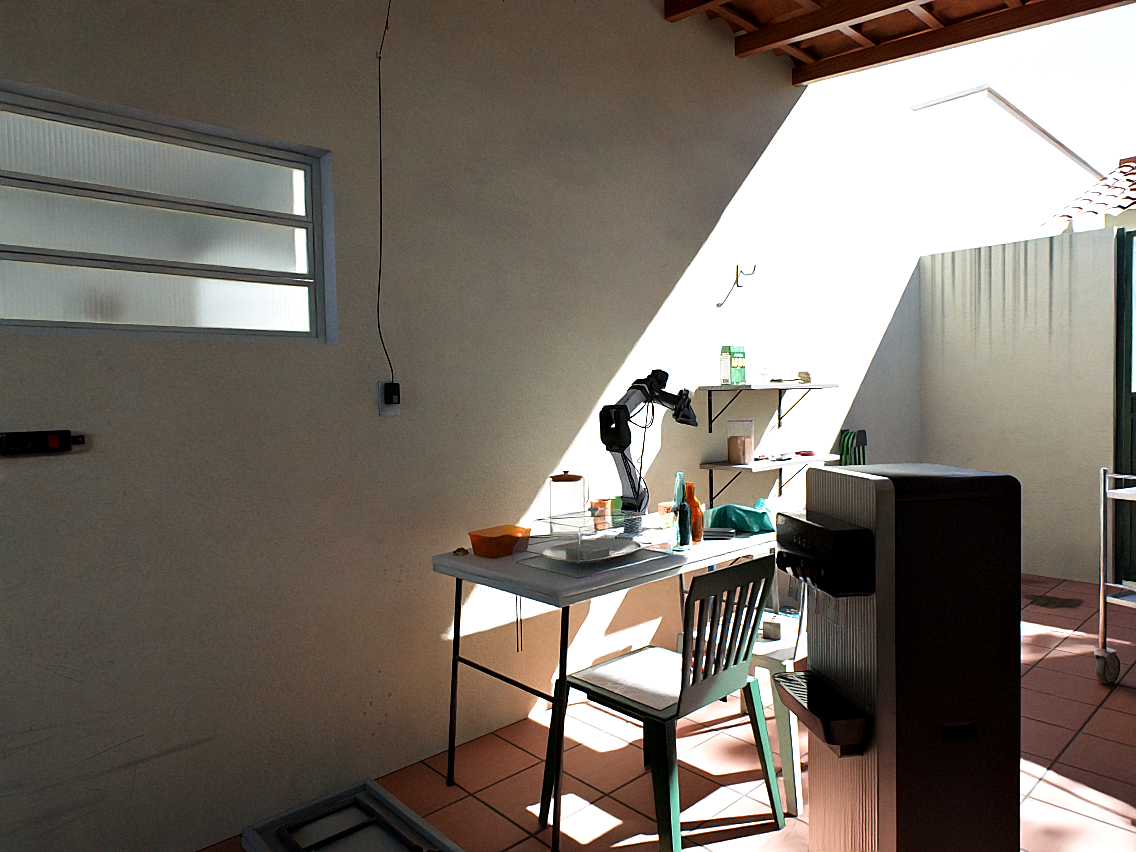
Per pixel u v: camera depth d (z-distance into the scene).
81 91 1.826
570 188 2.949
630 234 3.193
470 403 2.633
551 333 2.891
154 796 1.958
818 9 3.355
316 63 2.232
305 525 2.228
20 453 1.728
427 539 2.520
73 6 1.812
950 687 1.532
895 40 3.646
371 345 2.368
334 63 2.271
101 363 1.863
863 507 1.541
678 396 2.672
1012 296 4.835
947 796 1.540
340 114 2.286
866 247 4.698
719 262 3.634
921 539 1.511
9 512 1.740
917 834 1.533
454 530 2.594
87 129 1.919
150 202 2.013
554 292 2.899
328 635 2.283
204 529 2.034
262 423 2.137
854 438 4.430
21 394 1.753
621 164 3.148
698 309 3.525
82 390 1.836
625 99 3.160
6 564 1.738
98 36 1.849
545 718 2.822
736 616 1.936
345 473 2.313
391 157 2.407
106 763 1.882
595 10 3.030
